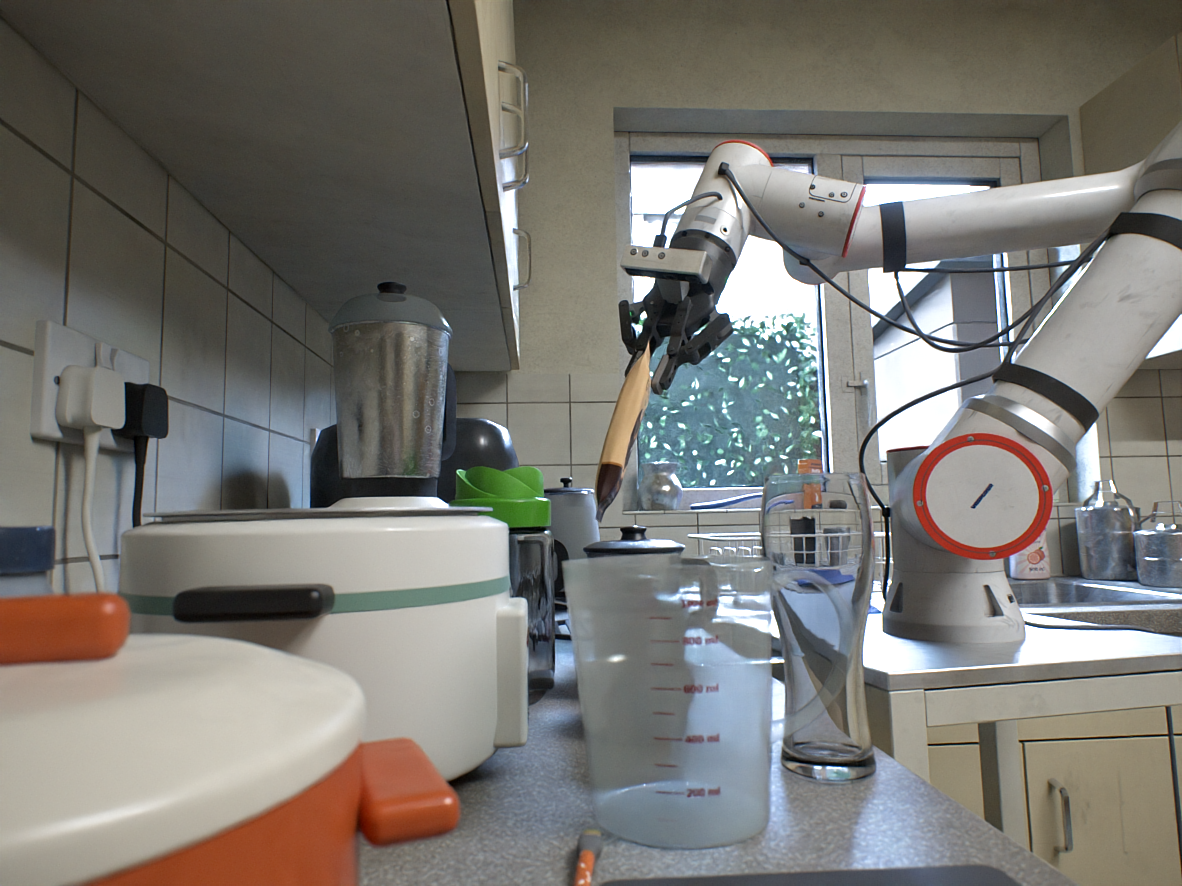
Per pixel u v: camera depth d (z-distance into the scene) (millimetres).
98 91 606
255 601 369
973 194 886
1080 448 1965
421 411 787
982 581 820
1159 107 1742
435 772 256
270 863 179
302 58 568
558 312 1847
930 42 1991
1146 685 719
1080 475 1966
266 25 529
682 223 841
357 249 968
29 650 218
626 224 2007
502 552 501
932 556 837
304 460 1180
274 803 180
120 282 662
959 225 879
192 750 173
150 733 174
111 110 634
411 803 231
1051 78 2003
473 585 459
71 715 172
